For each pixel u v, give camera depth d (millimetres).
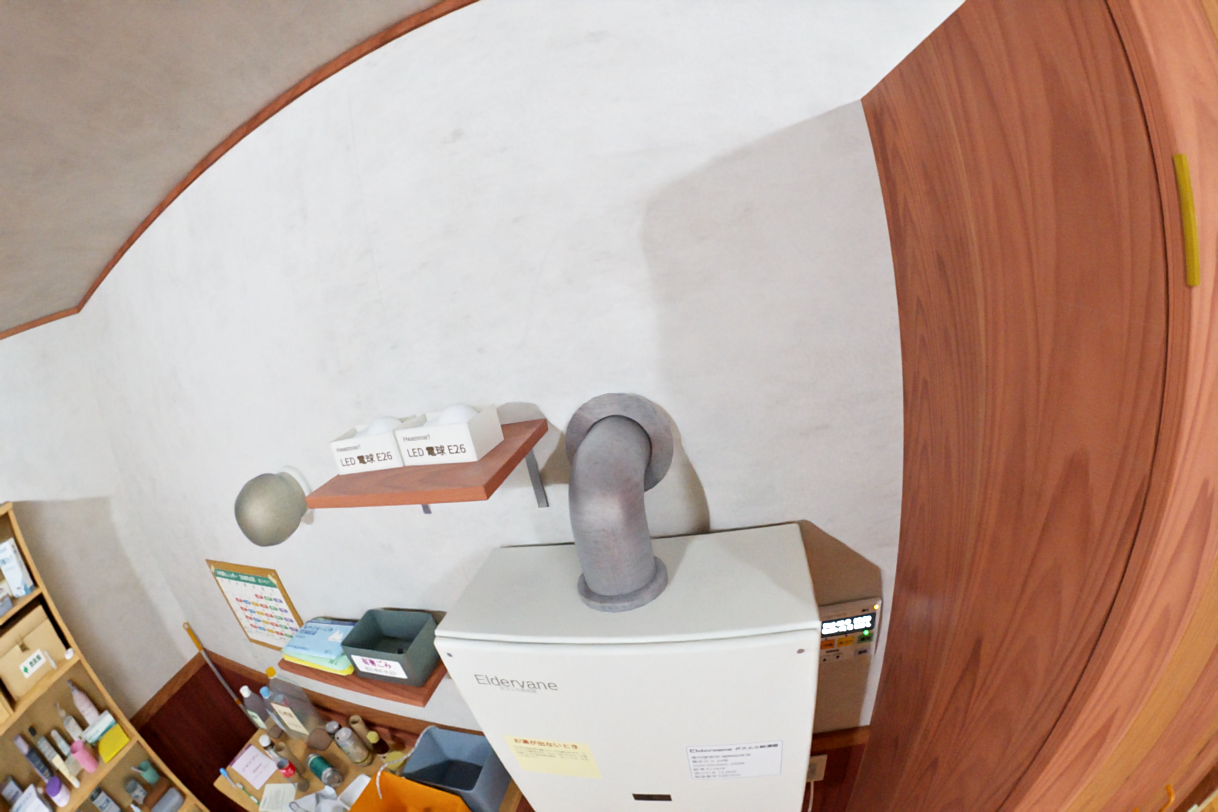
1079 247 191
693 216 595
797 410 647
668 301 635
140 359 907
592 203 612
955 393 433
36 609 537
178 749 1013
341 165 650
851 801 874
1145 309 140
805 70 503
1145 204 120
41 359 790
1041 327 256
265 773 921
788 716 499
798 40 489
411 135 619
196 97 461
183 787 789
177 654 1204
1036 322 261
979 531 389
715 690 500
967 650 396
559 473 741
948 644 452
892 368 603
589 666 519
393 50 576
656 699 520
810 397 638
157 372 899
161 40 283
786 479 680
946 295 418
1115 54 94
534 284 660
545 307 667
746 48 508
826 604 732
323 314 738
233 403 851
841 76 495
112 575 1010
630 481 568
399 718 1061
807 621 473
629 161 586
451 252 666
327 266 709
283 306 750
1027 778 219
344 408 786
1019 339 290
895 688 654
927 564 543
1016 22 161
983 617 367
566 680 535
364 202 664
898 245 525
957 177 330
